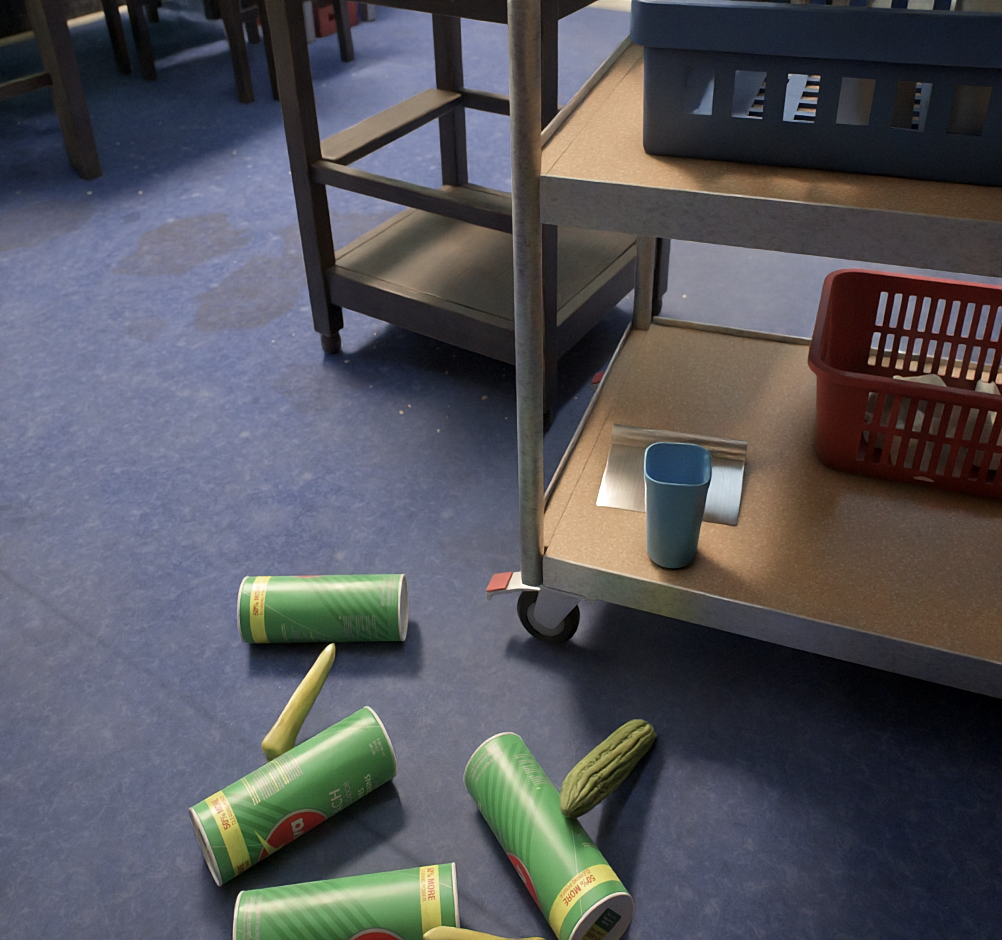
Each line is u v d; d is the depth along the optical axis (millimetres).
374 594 1062
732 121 789
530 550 985
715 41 752
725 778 948
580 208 785
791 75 966
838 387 1026
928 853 882
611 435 1123
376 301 1477
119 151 2347
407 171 2200
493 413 1446
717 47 754
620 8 3239
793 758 964
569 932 786
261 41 3068
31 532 1268
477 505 1281
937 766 952
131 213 2059
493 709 1020
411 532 1243
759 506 1048
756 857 884
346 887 800
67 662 1093
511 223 1270
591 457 1126
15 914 866
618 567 982
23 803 954
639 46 1080
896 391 994
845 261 1784
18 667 1090
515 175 789
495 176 2161
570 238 1570
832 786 938
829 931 830
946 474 1043
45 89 2744
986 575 957
